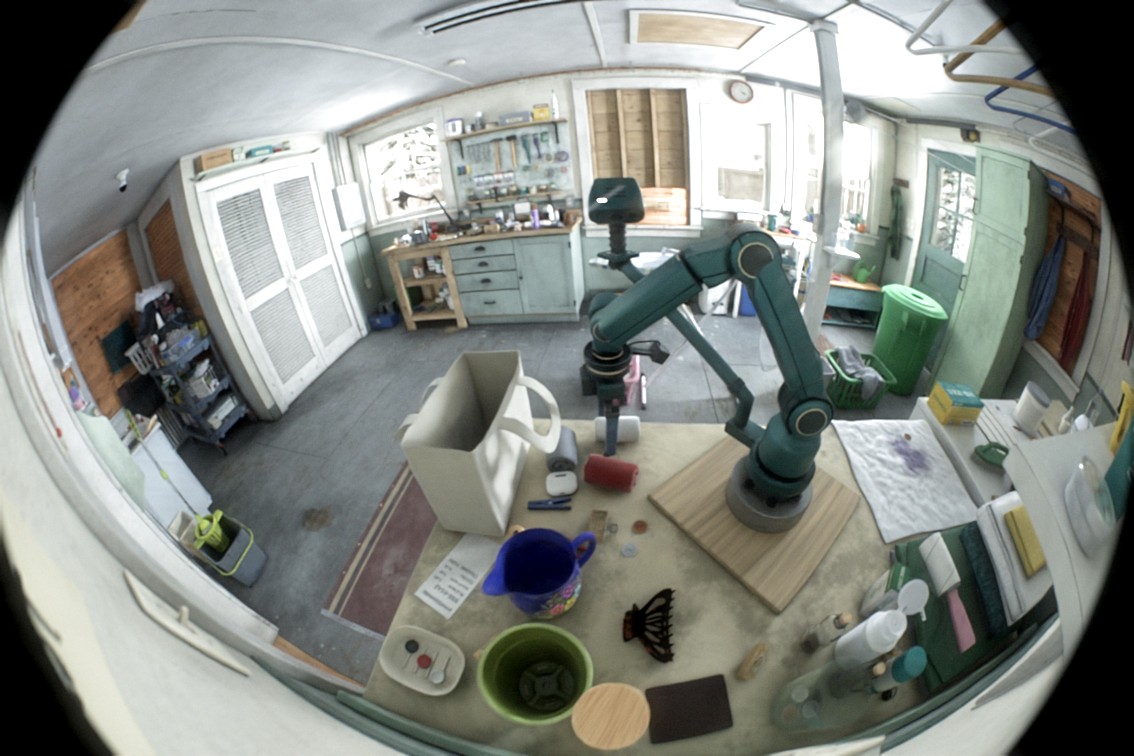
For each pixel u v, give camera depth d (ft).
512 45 5.264
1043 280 1.761
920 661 0.570
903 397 6.289
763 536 1.562
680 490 1.895
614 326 1.310
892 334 6.043
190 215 4.462
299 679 0.873
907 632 0.885
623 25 4.394
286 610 3.795
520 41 5.080
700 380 7.757
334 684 1.053
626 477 1.871
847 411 6.270
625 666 1.196
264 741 0.198
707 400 7.160
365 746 0.464
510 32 4.518
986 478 1.283
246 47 1.722
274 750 0.192
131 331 5.183
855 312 9.384
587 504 1.948
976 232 3.330
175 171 3.695
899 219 7.026
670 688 1.074
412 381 8.916
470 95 8.359
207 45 1.078
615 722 0.599
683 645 1.233
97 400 3.947
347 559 4.700
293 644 3.346
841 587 1.243
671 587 1.479
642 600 1.447
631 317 1.272
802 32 3.016
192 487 4.695
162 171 3.370
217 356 6.712
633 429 2.190
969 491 1.364
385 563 4.661
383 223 11.509
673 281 1.145
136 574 0.369
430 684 1.137
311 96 4.793
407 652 1.259
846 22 2.001
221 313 6.048
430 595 1.530
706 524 1.689
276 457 6.807
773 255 0.982
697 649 1.204
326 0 1.708
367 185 10.549
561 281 9.874
